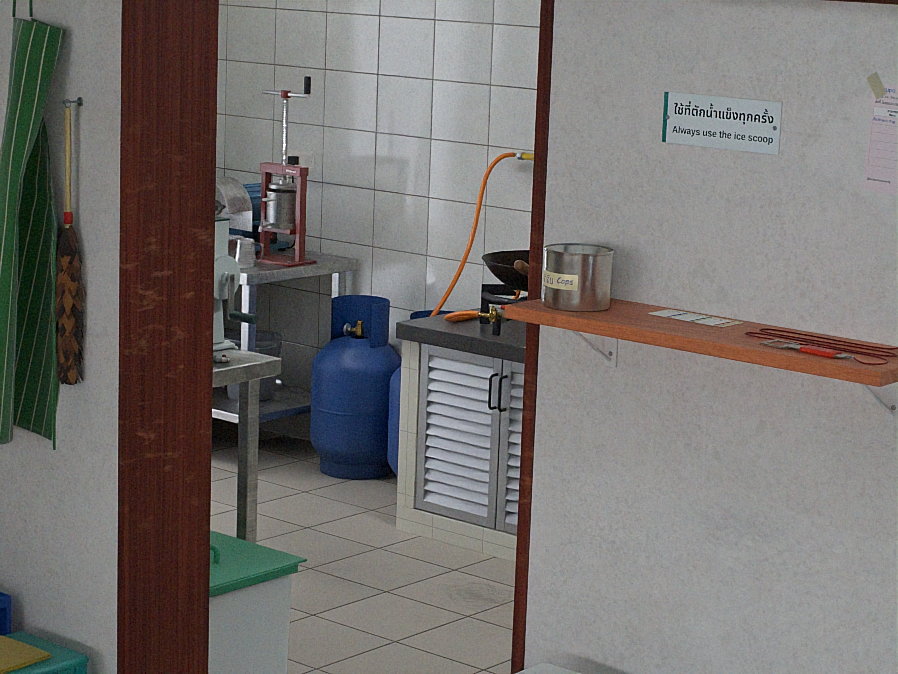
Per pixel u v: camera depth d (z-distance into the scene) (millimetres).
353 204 7341
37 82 3844
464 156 6989
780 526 3017
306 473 7167
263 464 7265
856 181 2869
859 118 2854
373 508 6764
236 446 7503
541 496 3298
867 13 2826
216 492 6882
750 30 2948
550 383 3258
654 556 3169
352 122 7296
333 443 7063
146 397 3947
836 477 2947
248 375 4782
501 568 6171
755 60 2949
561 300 3030
